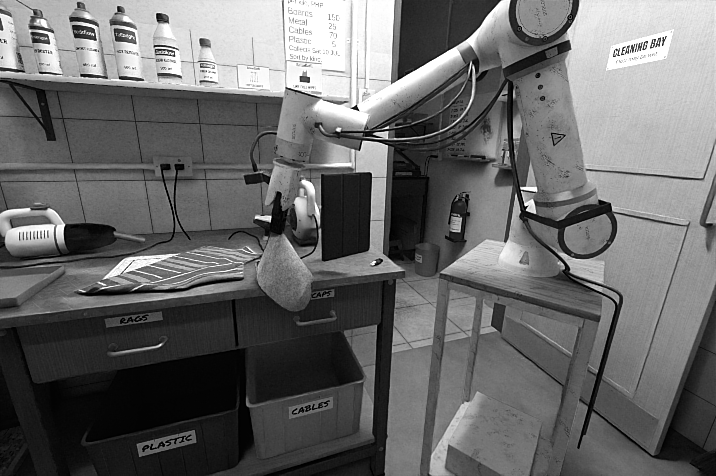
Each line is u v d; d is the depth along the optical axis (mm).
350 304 909
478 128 2356
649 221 1204
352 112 670
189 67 1110
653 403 1228
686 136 1086
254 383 1337
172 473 927
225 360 1294
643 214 1216
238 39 1135
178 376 1246
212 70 1029
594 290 738
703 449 1288
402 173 2935
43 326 674
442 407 1463
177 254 986
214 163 1208
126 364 750
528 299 712
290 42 1189
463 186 2581
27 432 723
